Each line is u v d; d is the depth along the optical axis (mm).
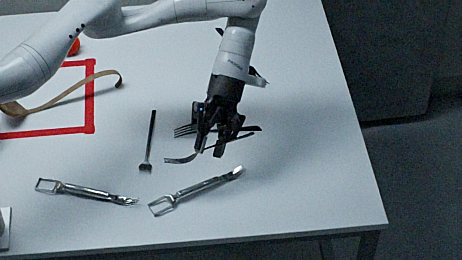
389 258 2701
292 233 1872
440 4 2711
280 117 2101
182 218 1893
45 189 1931
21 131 2066
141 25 1883
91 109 2117
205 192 1943
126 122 2088
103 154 2018
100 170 1985
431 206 2841
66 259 1870
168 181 1964
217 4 1858
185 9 1857
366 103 2977
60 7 2552
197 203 1921
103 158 2010
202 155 2017
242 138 2054
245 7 1850
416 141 3038
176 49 2267
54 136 2056
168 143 2042
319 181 1966
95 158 2010
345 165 1998
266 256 2706
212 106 1868
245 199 1930
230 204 1920
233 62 1861
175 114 2107
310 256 2706
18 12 2538
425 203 2850
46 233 1863
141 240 1852
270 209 1911
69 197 1931
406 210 2830
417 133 3065
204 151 2026
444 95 3196
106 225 1879
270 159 2010
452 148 3017
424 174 2935
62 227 1874
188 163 2001
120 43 2283
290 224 1883
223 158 2011
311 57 2248
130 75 2200
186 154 2019
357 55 2810
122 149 2029
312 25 2336
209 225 1880
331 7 2648
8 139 2049
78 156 2014
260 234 1865
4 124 2082
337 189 1950
